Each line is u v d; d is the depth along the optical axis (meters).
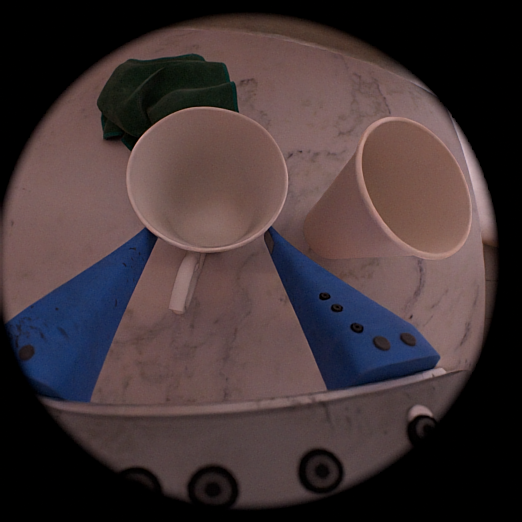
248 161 0.148
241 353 0.195
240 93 0.231
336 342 0.059
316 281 0.079
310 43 0.304
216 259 0.203
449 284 0.237
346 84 0.255
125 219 0.196
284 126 0.232
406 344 0.053
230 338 0.195
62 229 0.187
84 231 0.190
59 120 0.199
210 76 0.186
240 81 0.233
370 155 0.151
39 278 0.178
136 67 0.178
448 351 0.225
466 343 0.231
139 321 0.187
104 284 0.068
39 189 0.188
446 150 0.121
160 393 0.181
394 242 0.106
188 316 0.193
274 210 0.121
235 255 0.206
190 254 0.123
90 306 0.059
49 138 0.195
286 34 0.292
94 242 0.190
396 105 0.264
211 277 0.200
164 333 0.188
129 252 0.089
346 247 0.158
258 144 0.131
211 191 0.190
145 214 0.113
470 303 0.239
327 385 0.062
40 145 0.193
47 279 0.179
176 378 0.185
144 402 0.178
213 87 0.174
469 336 0.233
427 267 0.234
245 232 0.169
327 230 0.165
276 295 0.206
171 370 0.185
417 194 0.155
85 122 0.203
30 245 0.180
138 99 0.172
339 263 0.219
